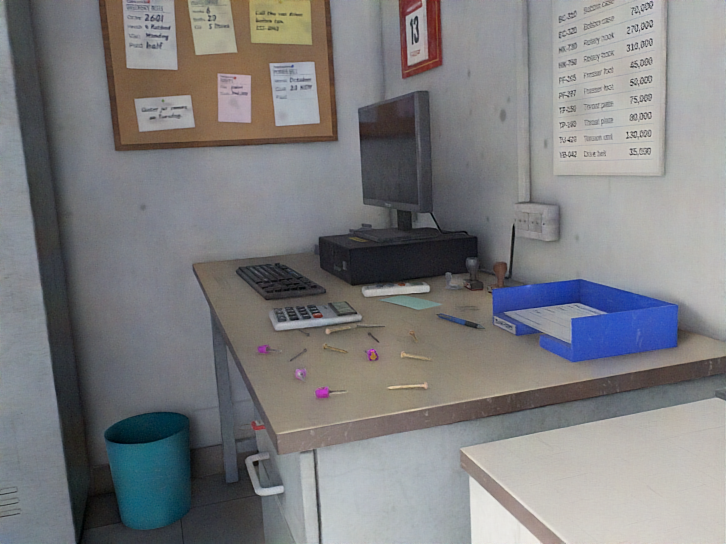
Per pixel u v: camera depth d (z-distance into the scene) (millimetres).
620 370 914
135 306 2179
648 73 1106
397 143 1660
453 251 1679
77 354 2145
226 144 2179
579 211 1337
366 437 799
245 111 2180
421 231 1762
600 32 1209
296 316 1248
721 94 983
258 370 1002
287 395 887
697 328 1073
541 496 652
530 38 1441
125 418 2218
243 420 2343
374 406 830
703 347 995
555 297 1220
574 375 904
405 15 2063
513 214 1582
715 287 1030
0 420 1683
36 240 1668
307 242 2326
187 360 2255
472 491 774
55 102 2027
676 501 629
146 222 2154
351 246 1628
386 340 1129
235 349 1125
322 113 2260
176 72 2101
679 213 1085
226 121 2166
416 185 1570
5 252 1634
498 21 1559
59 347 1845
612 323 967
